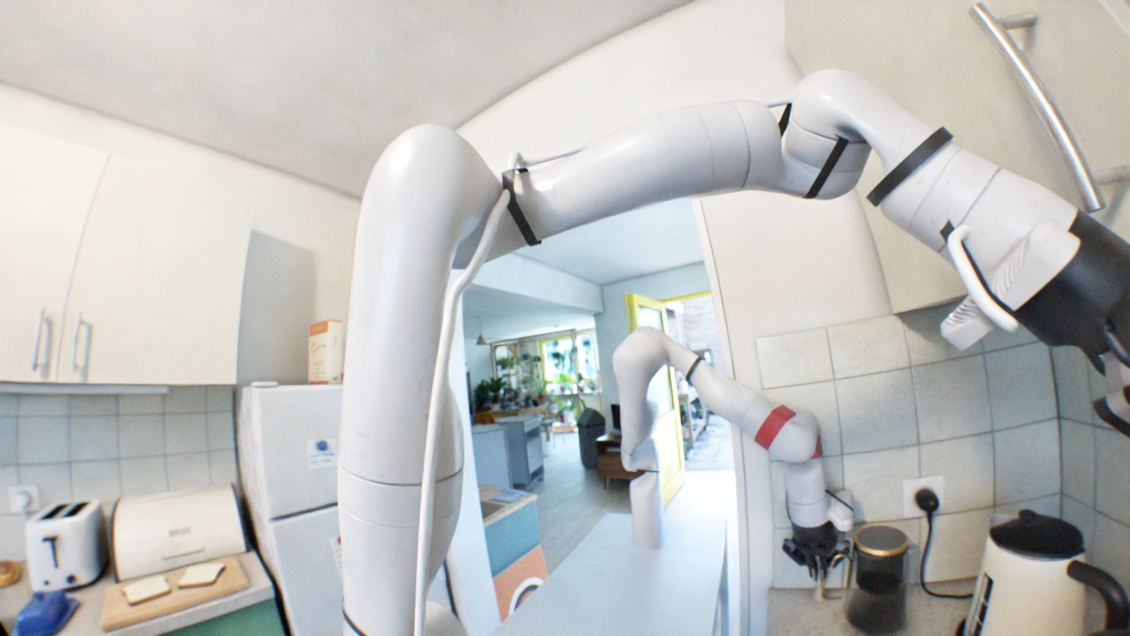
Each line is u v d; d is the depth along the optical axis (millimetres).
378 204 181
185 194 671
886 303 494
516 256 2757
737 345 635
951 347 416
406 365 176
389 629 154
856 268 529
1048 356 311
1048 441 291
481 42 845
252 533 762
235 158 1004
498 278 2507
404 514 168
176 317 635
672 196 218
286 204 1215
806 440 416
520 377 9370
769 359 593
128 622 243
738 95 675
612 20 818
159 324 590
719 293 663
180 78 586
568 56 946
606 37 881
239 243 827
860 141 178
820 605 421
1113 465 172
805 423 441
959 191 125
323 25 644
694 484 3164
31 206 293
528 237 254
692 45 745
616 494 3214
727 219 670
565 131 928
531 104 1022
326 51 727
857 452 484
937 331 433
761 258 627
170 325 617
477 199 198
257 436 629
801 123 198
